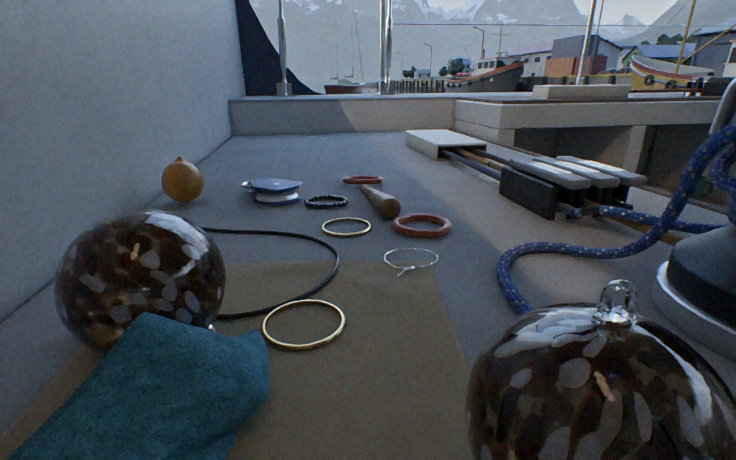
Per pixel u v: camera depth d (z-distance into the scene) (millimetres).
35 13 407
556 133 1720
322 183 765
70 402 190
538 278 388
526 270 405
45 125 410
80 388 193
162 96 766
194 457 192
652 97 1348
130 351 198
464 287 372
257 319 323
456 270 406
